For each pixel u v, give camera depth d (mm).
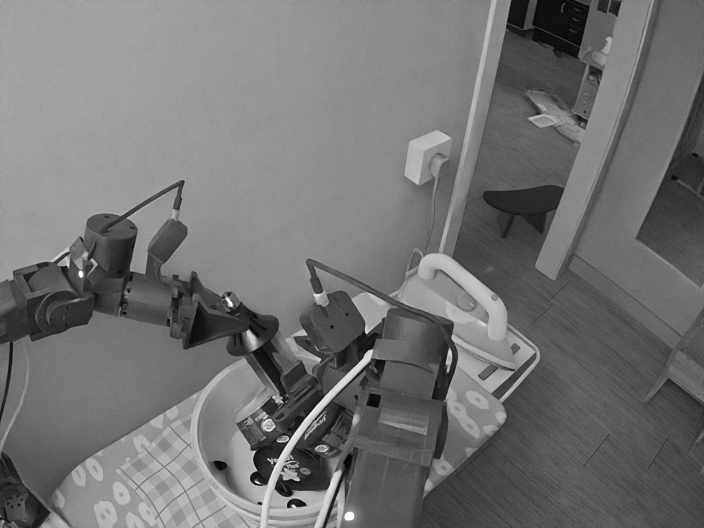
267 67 656
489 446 1794
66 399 740
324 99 764
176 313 587
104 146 557
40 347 647
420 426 391
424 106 940
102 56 482
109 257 527
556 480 1700
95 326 708
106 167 577
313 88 735
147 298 573
